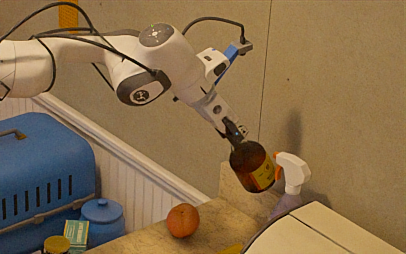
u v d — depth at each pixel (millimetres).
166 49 2005
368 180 2213
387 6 2041
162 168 2795
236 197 2547
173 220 2392
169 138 2739
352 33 2132
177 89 2087
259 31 2351
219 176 2616
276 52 2326
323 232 2150
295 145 2362
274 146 2420
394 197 2167
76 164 2888
